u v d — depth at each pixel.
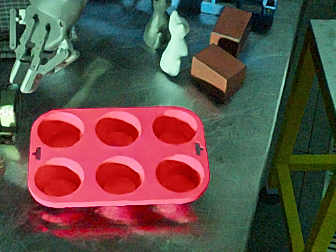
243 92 1.137
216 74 1.093
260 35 1.231
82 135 1.010
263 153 1.054
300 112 1.709
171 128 1.070
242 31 1.159
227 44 1.163
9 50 1.143
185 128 1.062
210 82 1.117
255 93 1.136
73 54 0.957
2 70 1.144
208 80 1.118
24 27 1.014
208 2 1.247
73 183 0.998
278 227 1.986
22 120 1.075
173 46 1.120
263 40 1.223
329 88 1.387
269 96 1.133
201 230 0.959
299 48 2.489
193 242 0.946
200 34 1.225
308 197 2.060
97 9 1.257
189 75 1.157
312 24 1.513
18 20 0.997
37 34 0.978
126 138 1.058
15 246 0.929
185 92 1.131
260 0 1.289
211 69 1.096
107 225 0.957
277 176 1.855
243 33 1.168
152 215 0.971
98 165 0.975
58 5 0.932
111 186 0.998
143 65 1.167
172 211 0.977
